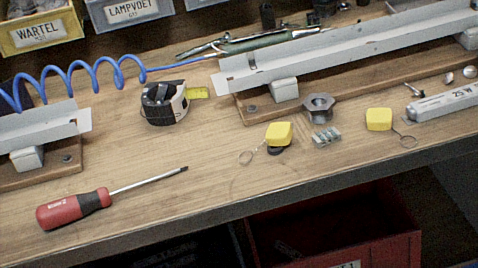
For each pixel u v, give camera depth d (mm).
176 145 1004
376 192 1764
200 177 935
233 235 1545
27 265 867
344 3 1265
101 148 1030
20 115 1029
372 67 1060
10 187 976
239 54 1056
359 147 930
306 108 977
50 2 1196
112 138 1047
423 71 1029
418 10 1086
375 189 1767
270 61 1069
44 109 1033
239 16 1309
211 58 1196
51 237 886
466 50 1055
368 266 1523
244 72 1056
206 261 1700
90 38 1340
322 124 987
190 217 884
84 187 960
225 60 1057
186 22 1326
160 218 881
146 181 932
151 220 881
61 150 1018
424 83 1027
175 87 1057
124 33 1332
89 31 1366
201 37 1266
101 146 1034
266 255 1683
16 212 940
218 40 1218
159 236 893
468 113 951
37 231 901
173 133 1030
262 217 1751
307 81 1059
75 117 1032
